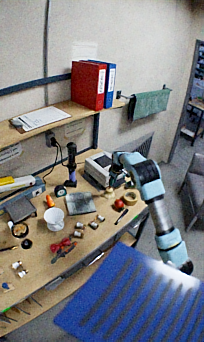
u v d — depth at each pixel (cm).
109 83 107.9
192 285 36.7
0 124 97.1
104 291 36.0
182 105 254.3
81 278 152.4
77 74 110.0
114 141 198.2
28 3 63.9
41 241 103.4
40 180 125.8
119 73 148.6
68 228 112.2
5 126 95.2
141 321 30.6
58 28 88.8
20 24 71.3
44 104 118.0
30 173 141.2
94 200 130.5
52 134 131.1
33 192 124.1
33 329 122.5
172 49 178.4
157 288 36.5
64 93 124.1
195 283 37.0
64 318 30.3
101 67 96.4
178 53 191.0
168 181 288.5
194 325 28.5
